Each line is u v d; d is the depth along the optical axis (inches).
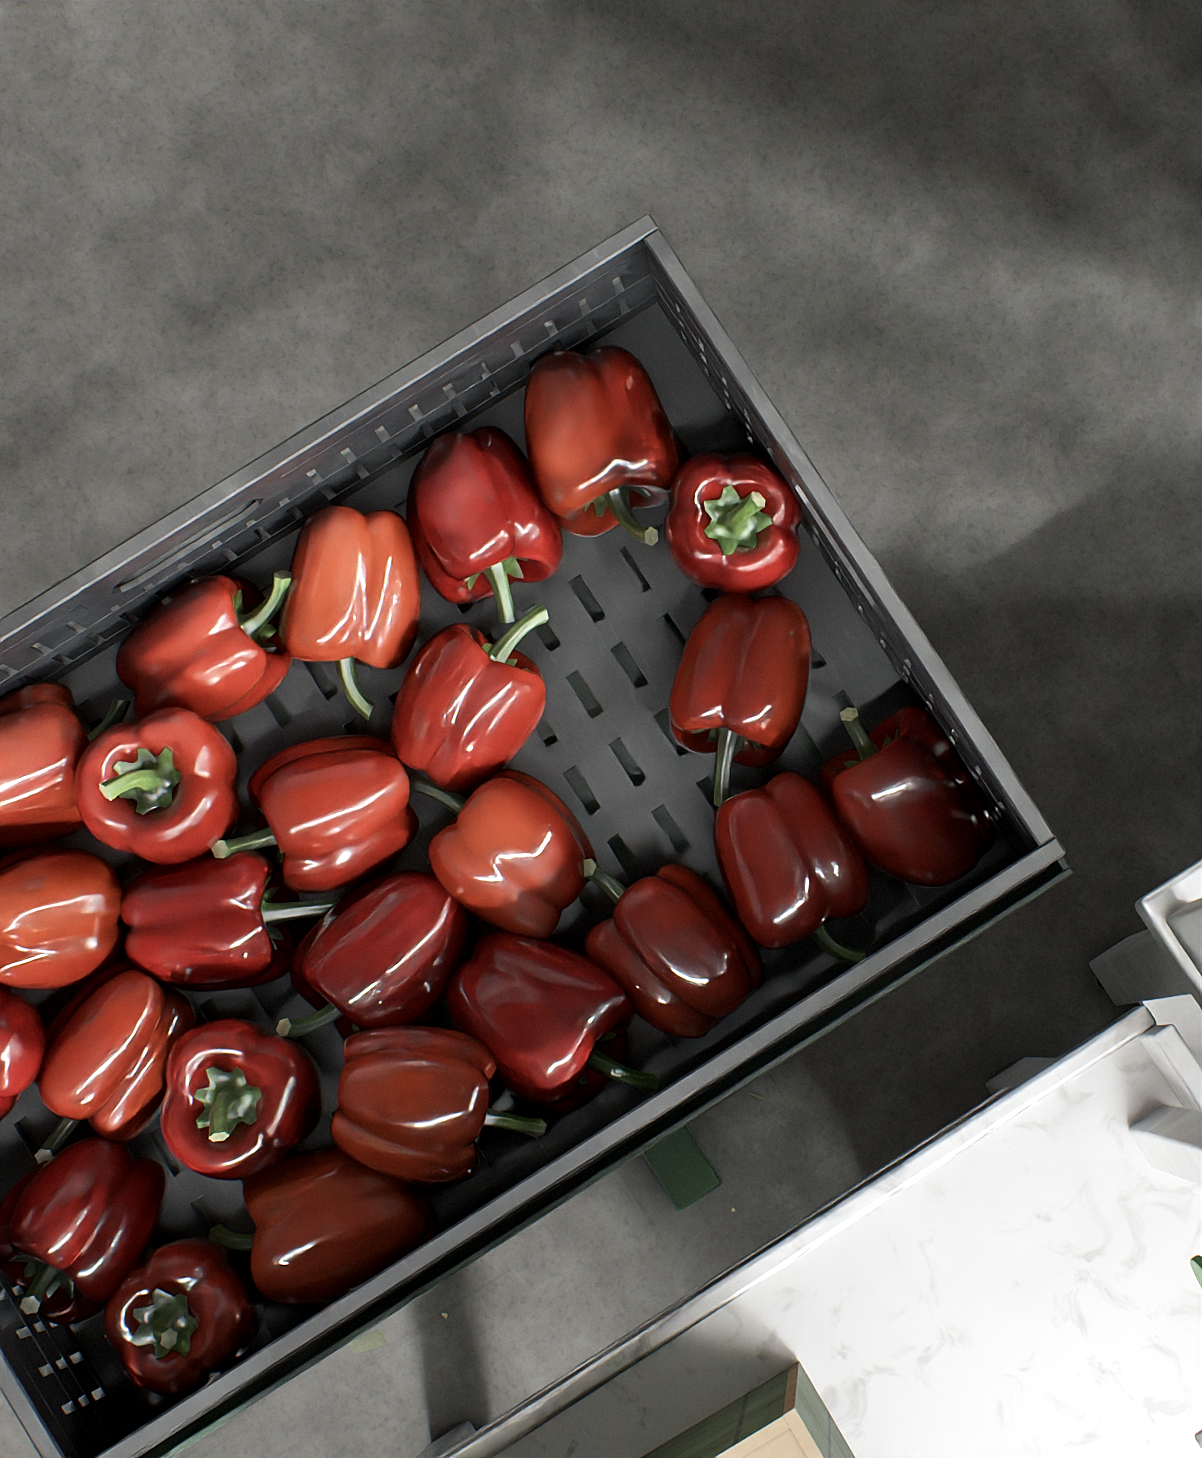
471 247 103.84
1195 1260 52.28
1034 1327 64.80
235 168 104.22
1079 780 101.61
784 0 104.73
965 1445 64.54
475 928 72.54
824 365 103.27
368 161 104.21
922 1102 100.45
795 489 69.44
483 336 67.56
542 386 70.97
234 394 103.33
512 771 70.74
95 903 69.68
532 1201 70.89
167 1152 72.01
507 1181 71.33
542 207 103.98
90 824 68.92
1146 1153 64.09
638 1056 71.62
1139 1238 64.99
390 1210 68.60
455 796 70.70
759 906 69.33
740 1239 99.99
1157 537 102.51
